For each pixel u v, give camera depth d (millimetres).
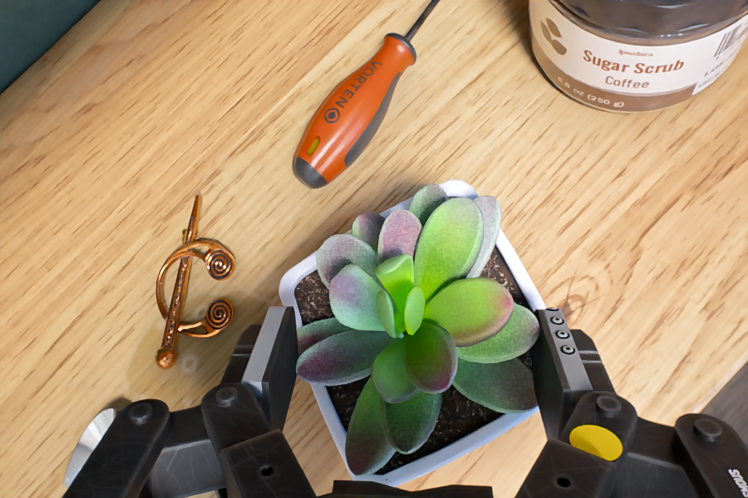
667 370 238
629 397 239
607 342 246
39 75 352
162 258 300
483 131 284
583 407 138
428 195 196
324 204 290
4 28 336
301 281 219
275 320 176
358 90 275
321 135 272
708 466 122
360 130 275
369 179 289
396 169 287
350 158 277
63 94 344
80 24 357
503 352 176
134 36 345
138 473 127
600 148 270
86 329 298
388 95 282
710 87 267
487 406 184
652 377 239
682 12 208
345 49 313
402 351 184
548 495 111
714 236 249
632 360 242
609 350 245
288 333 177
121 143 326
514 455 241
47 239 318
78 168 327
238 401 144
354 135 274
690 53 229
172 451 140
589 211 263
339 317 172
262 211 296
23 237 321
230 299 286
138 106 330
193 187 308
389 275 177
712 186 255
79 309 302
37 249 317
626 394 239
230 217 299
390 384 169
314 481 254
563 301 254
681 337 241
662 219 255
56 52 355
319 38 318
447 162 283
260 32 327
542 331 169
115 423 139
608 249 256
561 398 147
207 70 328
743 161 255
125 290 299
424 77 299
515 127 281
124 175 319
